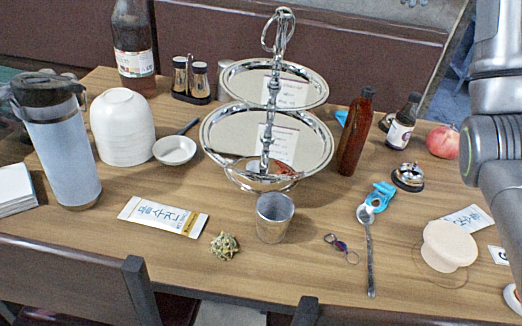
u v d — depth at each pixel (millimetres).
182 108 940
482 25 455
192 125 882
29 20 1342
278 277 569
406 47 1253
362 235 663
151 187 693
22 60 1503
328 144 723
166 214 627
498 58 432
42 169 694
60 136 514
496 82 429
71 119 515
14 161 702
